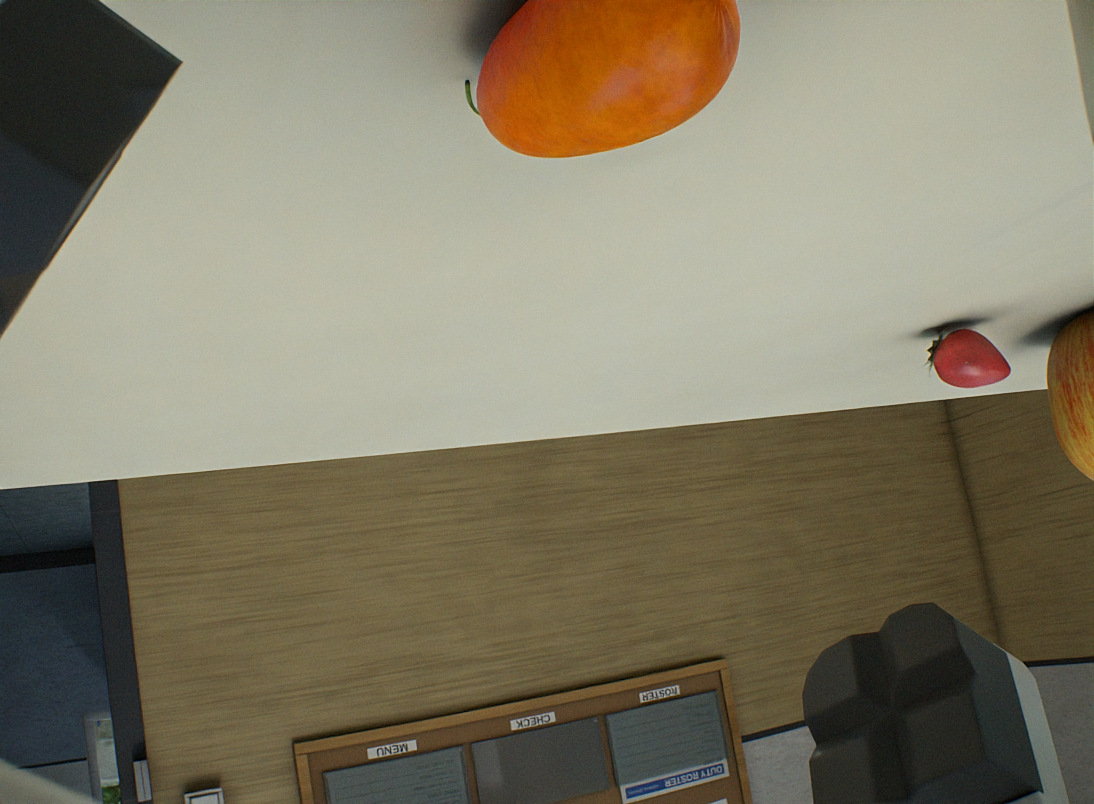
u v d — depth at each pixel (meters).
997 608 2.957
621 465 2.638
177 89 0.140
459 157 0.177
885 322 0.354
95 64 0.054
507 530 2.479
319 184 0.178
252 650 2.190
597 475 2.606
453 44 0.142
